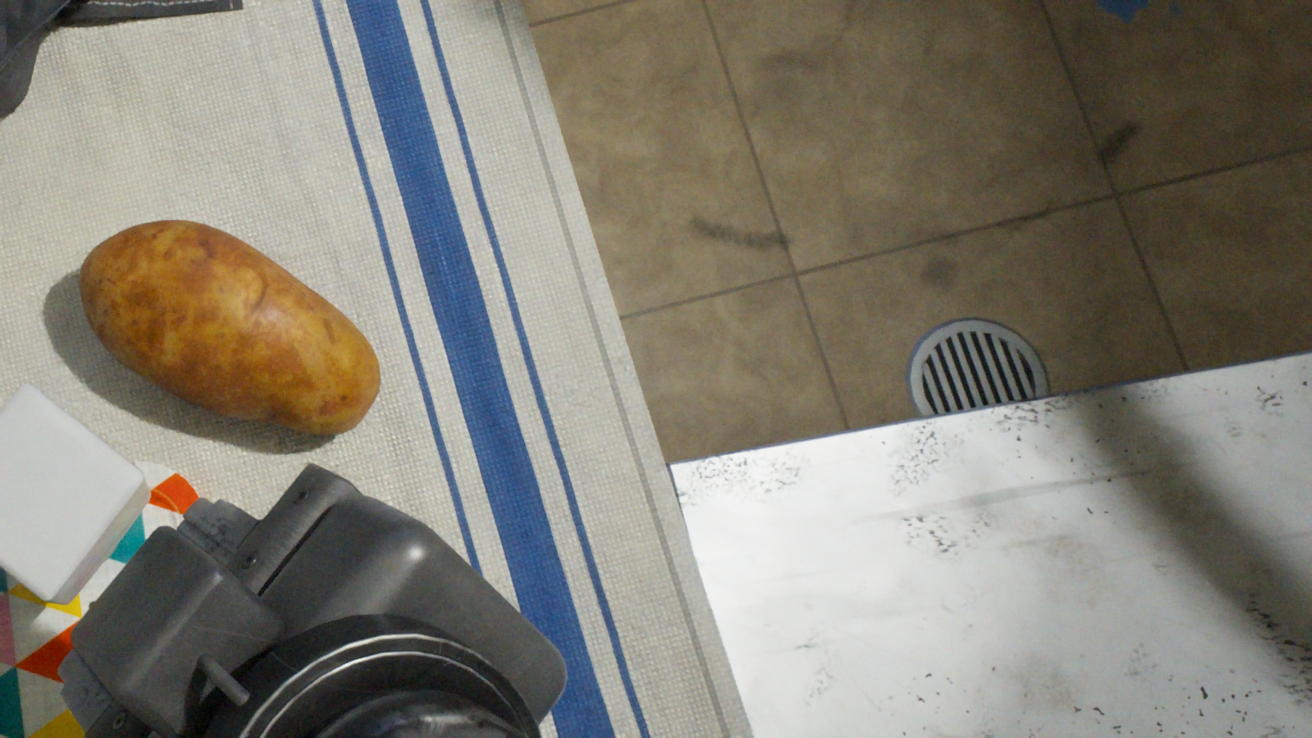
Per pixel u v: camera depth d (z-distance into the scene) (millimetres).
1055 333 1448
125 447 525
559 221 539
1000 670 596
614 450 523
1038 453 612
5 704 505
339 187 543
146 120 548
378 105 549
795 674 596
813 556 605
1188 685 595
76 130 547
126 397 529
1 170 545
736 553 605
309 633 279
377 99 549
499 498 521
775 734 592
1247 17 1506
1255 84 1493
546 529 519
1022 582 603
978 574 603
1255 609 601
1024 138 1484
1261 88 1492
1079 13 1508
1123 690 595
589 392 527
